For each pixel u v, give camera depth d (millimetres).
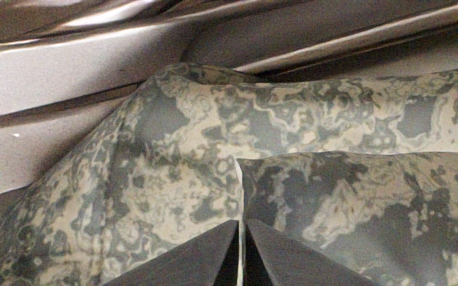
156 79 242
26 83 259
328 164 171
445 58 265
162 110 237
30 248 243
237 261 144
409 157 186
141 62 261
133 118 239
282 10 273
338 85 241
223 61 272
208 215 239
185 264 119
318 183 167
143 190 238
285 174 161
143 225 239
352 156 179
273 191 159
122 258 239
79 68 259
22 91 261
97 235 238
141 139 238
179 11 255
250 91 234
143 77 265
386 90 242
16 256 243
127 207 238
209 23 255
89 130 266
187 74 249
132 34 254
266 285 120
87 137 249
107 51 257
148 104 239
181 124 235
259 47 272
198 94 234
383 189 177
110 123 242
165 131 236
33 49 253
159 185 237
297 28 271
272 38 272
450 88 241
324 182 168
